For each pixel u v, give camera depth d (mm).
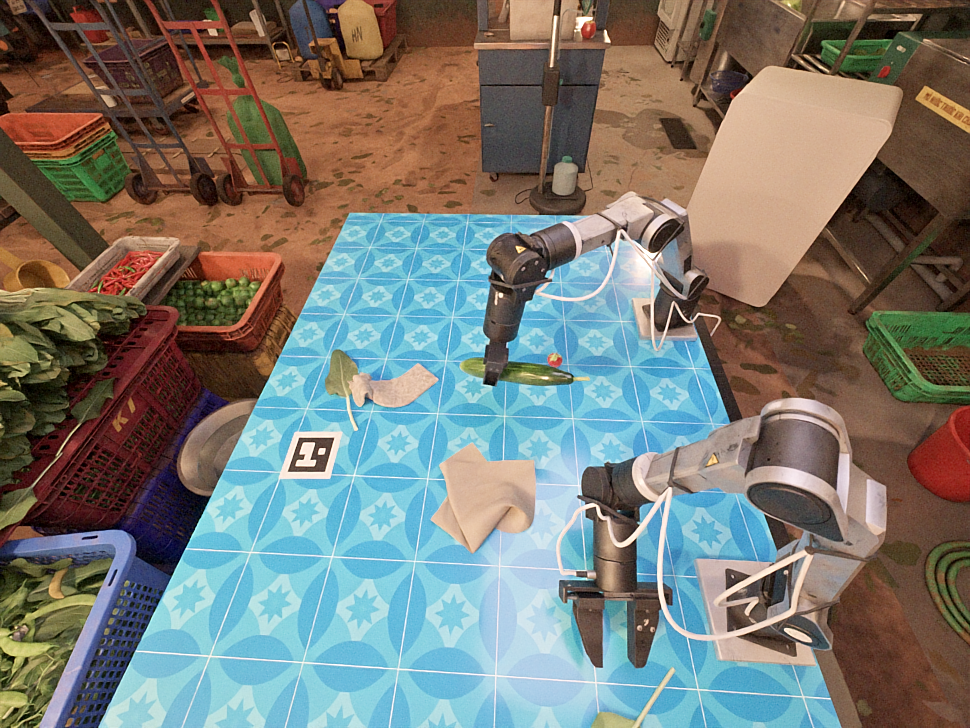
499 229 1232
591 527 681
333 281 1094
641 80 4049
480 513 666
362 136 3351
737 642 566
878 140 1359
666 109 3581
